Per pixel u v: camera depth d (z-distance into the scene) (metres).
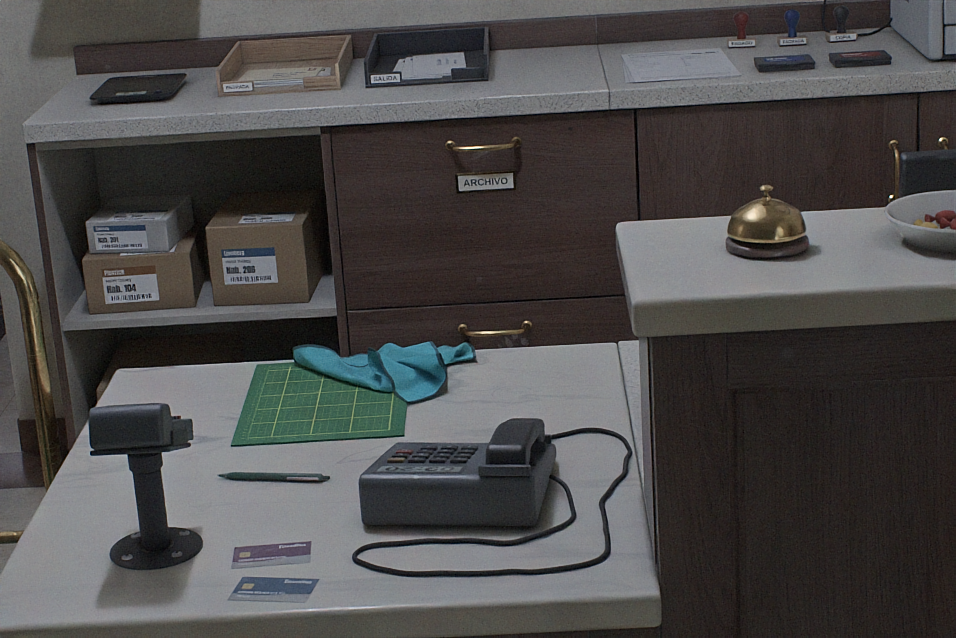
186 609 1.950
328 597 1.956
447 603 1.928
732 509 1.931
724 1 4.107
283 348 4.332
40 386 2.553
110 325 3.826
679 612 1.967
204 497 2.224
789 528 1.936
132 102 3.806
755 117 3.661
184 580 2.015
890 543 1.940
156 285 3.844
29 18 4.137
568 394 2.474
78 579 2.033
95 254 3.852
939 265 1.853
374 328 3.808
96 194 4.192
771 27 4.090
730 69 3.736
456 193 3.717
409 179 3.709
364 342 3.818
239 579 2.009
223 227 3.806
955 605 1.969
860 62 3.694
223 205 3.968
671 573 1.953
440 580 1.977
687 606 1.965
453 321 3.801
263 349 4.333
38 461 4.400
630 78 3.717
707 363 1.879
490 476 2.074
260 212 3.895
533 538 2.056
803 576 1.953
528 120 3.669
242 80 3.798
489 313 3.795
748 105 3.654
